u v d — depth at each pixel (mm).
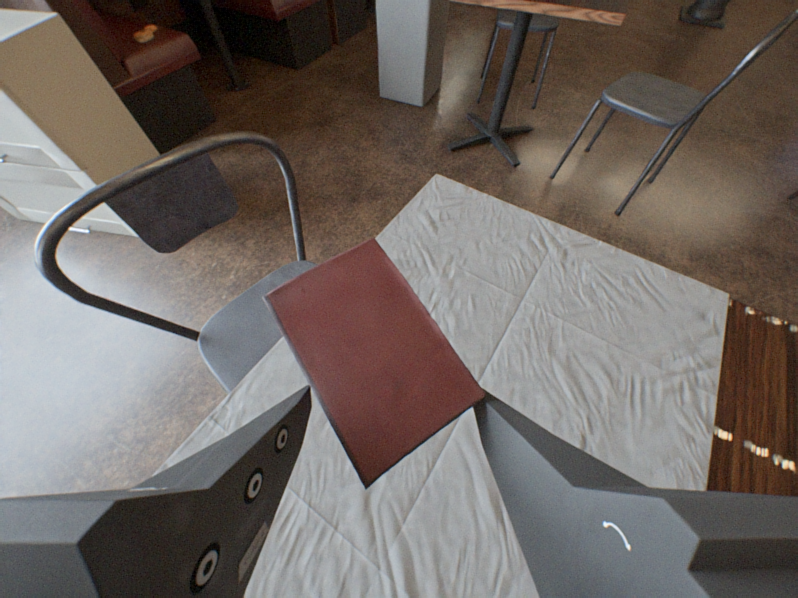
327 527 304
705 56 2617
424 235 509
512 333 415
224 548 69
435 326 112
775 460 335
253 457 79
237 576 75
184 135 1934
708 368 389
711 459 336
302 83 2356
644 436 348
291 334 108
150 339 1233
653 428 352
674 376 384
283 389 375
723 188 1718
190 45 1757
